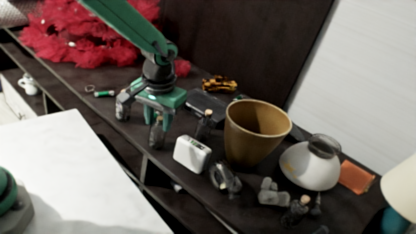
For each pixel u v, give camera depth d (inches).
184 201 32.45
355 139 37.50
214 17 44.27
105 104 35.22
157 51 21.53
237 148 27.77
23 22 47.25
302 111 41.31
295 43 37.35
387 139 34.71
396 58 30.96
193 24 47.48
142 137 31.72
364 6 31.19
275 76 40.98
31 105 53.76
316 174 28.12
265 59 41.08
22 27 48.55
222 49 45.42
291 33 37.22
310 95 39.62
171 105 25.23
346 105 36.75
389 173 28.33
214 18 44.33
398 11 29.13
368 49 32.61
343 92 36.42
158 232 24.55
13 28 47.71
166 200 32.13
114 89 38.10
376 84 33.40
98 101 35.45
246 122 31.45
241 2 40.34
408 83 31.02
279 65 39.97
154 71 23.60
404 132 33.08
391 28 30.21
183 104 26.70
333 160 28.70
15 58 50.12
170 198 32.44
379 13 30.44
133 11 18.23
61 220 23.73
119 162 35.38
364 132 36.38
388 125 34.07
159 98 25.35
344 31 33.66
